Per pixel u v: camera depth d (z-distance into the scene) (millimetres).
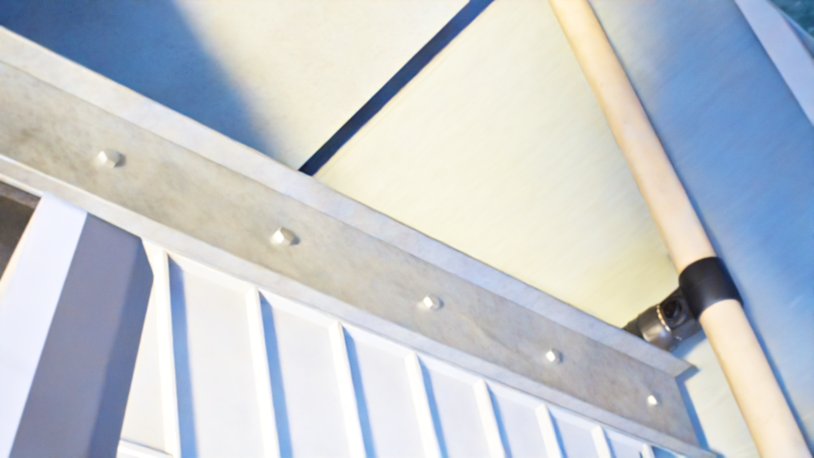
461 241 1027
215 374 492
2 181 462
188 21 997
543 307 678
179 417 462
